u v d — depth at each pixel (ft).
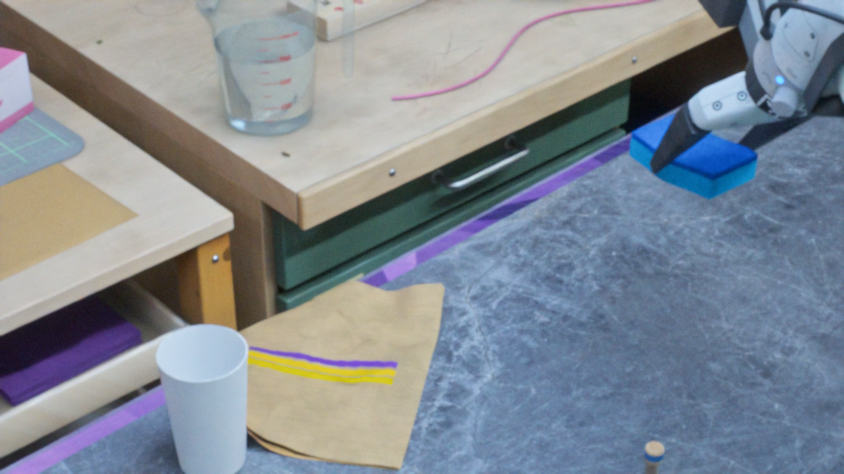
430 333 4.681
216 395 3.933
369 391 4.418
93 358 5.009
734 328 4.721
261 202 5.103
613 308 4.807
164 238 4.658
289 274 5.252
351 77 5.558
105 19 5.960
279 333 4.678
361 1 5.882
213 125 5.253
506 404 4.408
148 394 4.443
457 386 4.476
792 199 5.359
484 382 4.492
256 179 5.054
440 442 4.267
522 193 5.390
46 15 5.988
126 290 5.247
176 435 4.070
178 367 4.113
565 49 5.760
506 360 4.581
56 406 4.740
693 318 4.764
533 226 5.204
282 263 5.223
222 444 4.054
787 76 3.718
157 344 4.933
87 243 4.633
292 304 5.333
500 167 5.627
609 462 4.201
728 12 3.943
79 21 5.944
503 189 5.942
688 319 4.759
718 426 4.331
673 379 4.508
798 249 5.093
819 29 3.545
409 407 4.378
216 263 4.873
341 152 5.102
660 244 5.114
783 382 4.499
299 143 5.151
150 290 6.077
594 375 4.522
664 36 5.906
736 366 4.562
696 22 6.020
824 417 4.366
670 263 5.020
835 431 4.315
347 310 4.743
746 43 3.984
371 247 5.501
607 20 5.975
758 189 5.414
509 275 4.957
